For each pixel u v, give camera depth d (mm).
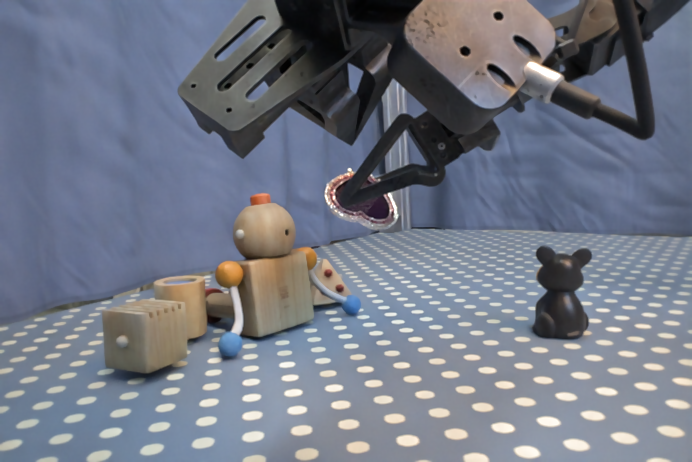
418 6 201
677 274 704
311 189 1082
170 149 834
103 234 728
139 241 788
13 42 632
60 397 412
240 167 926
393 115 1240
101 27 719
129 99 764
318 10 240
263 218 522
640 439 312
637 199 1045
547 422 337
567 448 307
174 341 450
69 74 695
